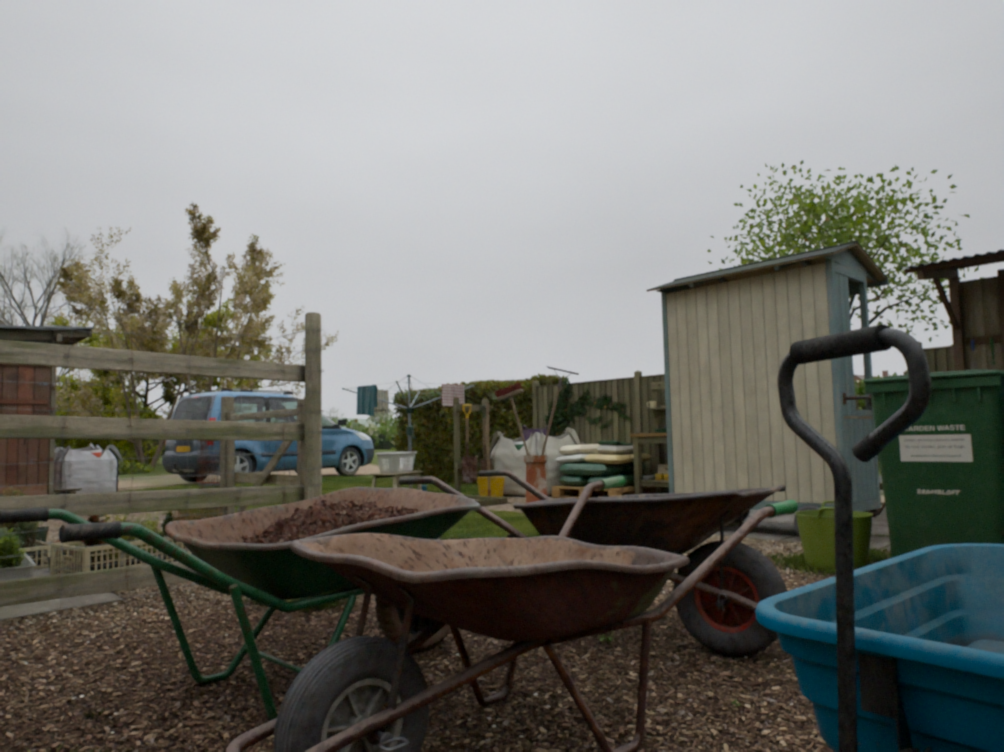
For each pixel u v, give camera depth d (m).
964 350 6.311
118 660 2.526
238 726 1.921
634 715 1.924
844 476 0.900
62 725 1.976
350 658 1.441
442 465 12.086
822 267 4.917
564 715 1.929
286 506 2.549
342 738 1.351
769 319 5.189
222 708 2.043
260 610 3.263
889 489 3.489
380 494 2.805
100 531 1.563
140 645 2.710
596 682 2.180
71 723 1.960
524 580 1.411
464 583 1.335
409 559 1.940
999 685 0.827
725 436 5.416
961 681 0.858
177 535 2.066
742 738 1.769
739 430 5.333
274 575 1.963
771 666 2.308
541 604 1.474
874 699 0.930
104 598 3.576
